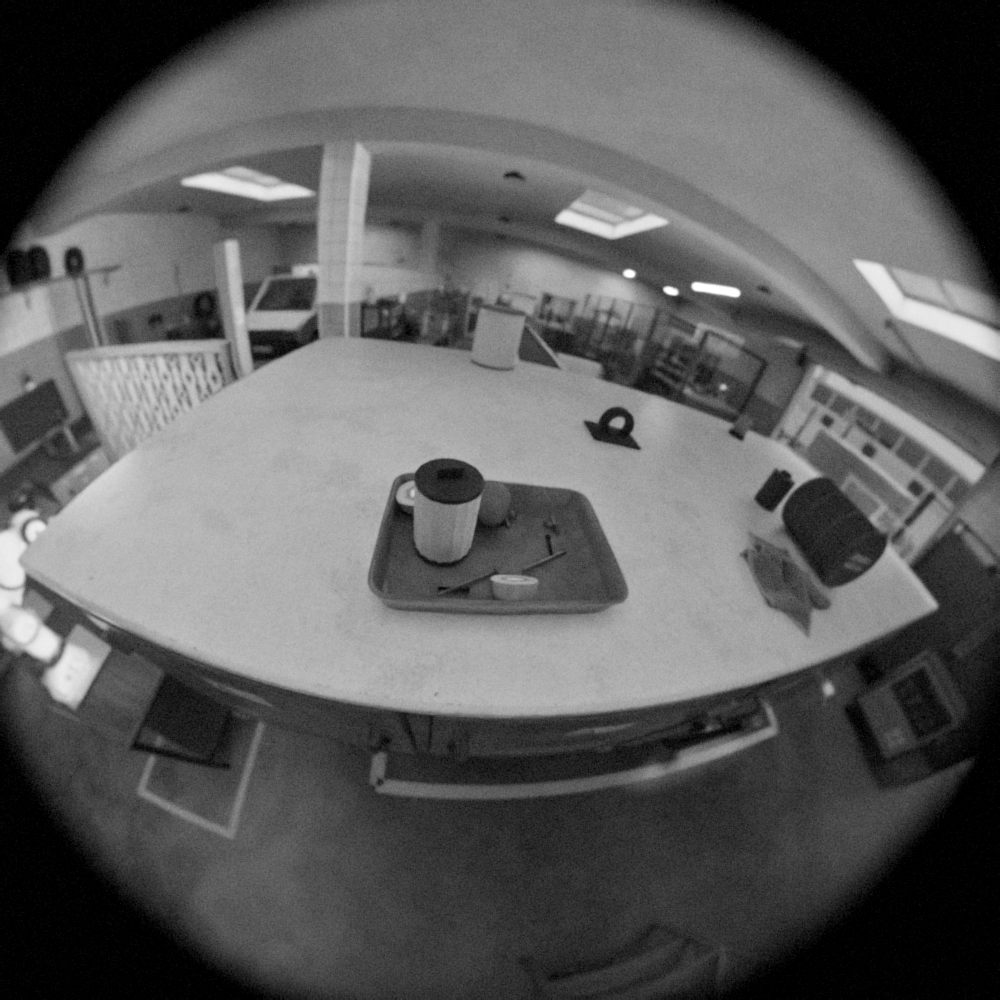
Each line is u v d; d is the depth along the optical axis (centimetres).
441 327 531.6
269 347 466.7
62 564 20.1
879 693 126.4
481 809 111.3
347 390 77.0
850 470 401.8
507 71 87.9
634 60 58.9
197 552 30.7
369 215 483.0
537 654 31.9
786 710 161.0
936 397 177.1
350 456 53.7
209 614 25.6
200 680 35.1
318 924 51.5
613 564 39.5
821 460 474.0
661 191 176.0
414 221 509.9
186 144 105.0
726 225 185.3
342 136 143.0
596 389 125.6
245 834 72.0
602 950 54.6
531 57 73.3
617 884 82.3
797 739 140.3
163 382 93.2
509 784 123.2
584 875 87.0
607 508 56.6
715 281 451.9
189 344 81.2
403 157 236.0
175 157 109.3
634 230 364.4
